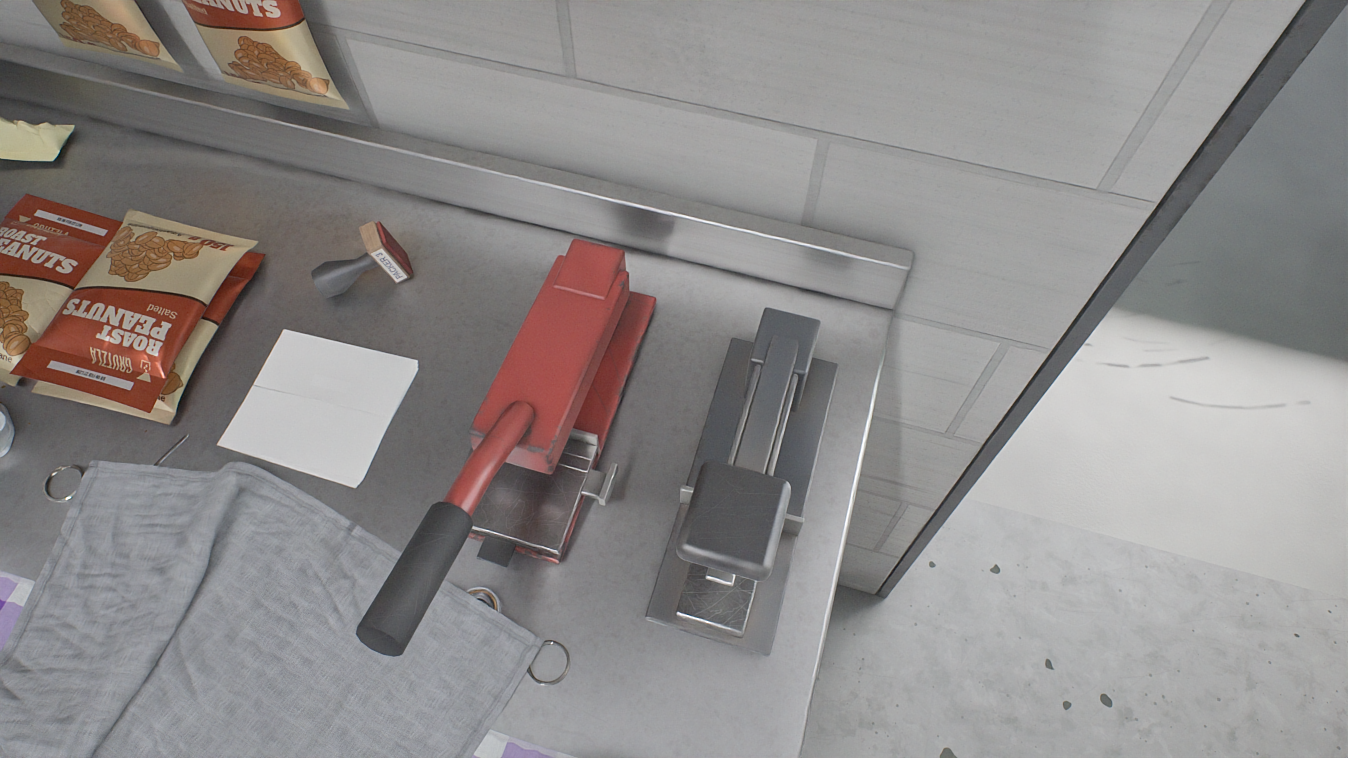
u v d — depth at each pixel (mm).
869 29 576
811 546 656
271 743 589
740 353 722
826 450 694
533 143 768
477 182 771
